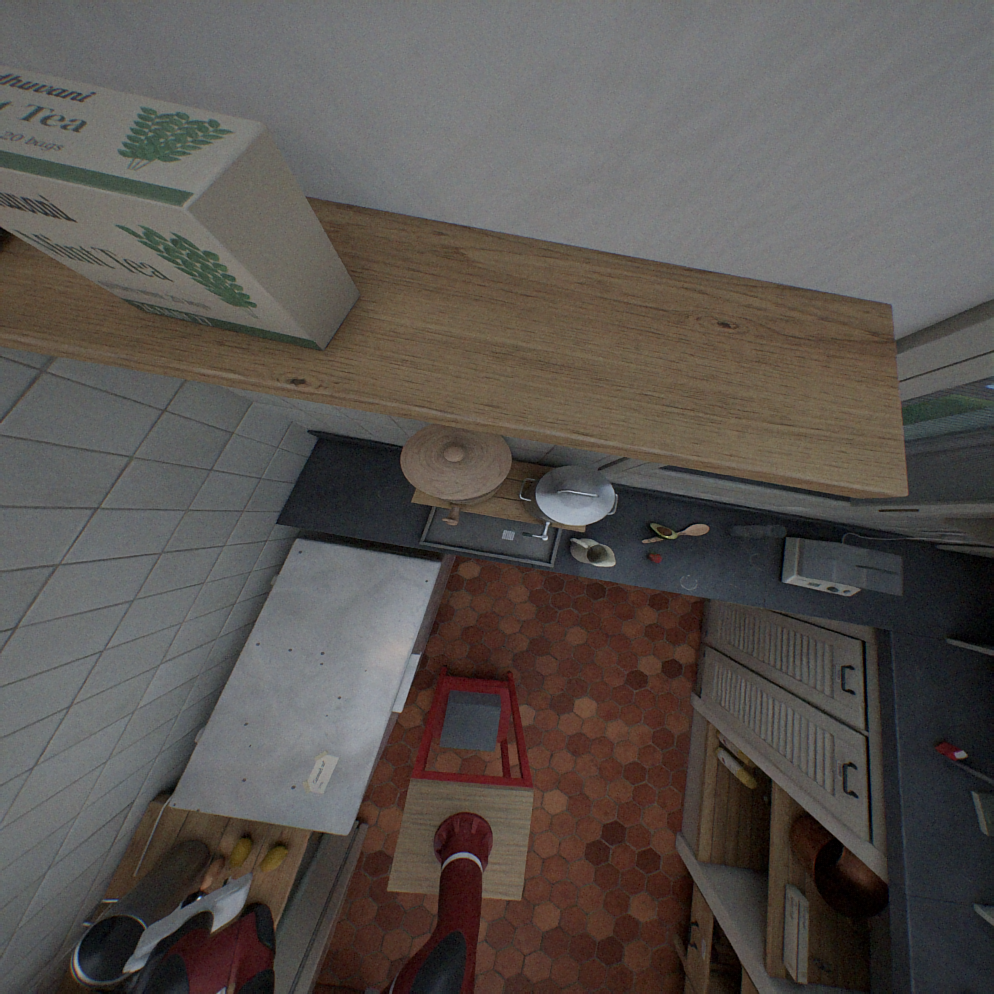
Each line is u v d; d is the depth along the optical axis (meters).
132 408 0.500
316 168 0.169
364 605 0.887
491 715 1.336
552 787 1.482
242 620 0.924
